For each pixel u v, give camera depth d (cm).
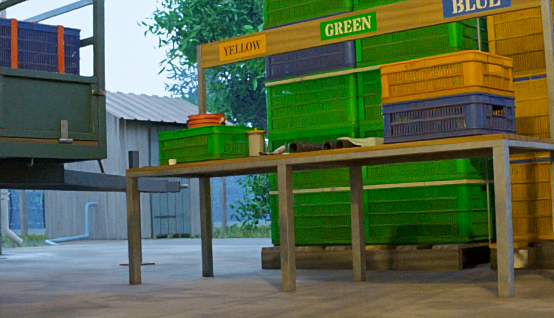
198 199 1533.9
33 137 420.3
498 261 273.0
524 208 388.5
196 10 1790.0
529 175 387.2
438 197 413.0
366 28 366.3
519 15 391.6
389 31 358.7
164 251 751.7
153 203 1447.2
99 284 391.8
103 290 358.3
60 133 432.7
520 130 390.8
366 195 439.5
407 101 308.1
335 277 390.3
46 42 443.6
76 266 546.8
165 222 1464.3
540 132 383.3
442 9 342.2
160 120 1426.4
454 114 295.2
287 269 330.3
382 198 433.8
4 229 924.5
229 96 1917.0
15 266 560.1
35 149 420.6
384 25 360.4
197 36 1811.1
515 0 321.1
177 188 585.5
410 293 301.2
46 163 482.9
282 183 332.9
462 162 405.7
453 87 294.9
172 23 1823.7
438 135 299.4
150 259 615.6
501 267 272.2
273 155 336.2
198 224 1529.6
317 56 461.2
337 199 451.0
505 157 273.5
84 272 483.1
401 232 426.1
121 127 1413.7
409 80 308.4
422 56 419.6
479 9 331.2
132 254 389.9
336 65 452.7
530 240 386.8
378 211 434.7
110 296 330.3
